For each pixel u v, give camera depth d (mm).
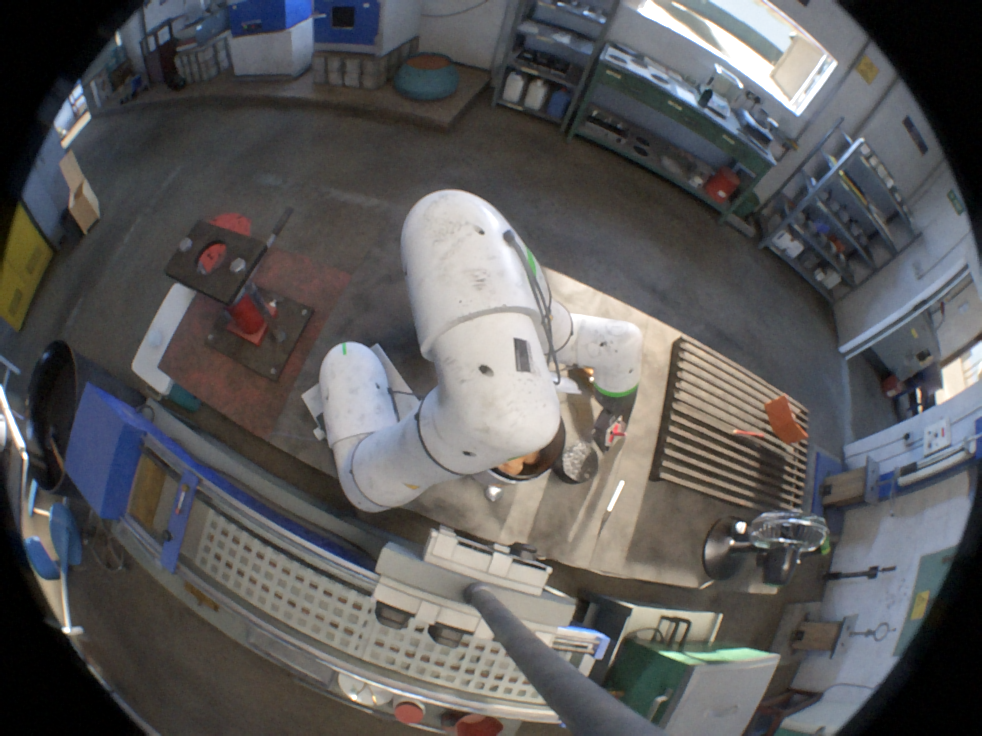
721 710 613
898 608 805
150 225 1781
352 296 1016
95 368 822
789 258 2672
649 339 1145
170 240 1779
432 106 2402
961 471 660
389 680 677
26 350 1132
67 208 1342
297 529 860
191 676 961
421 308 370
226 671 1063
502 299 349
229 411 1004
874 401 2602
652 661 857
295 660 791
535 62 2253
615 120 2562
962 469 643
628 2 1687
